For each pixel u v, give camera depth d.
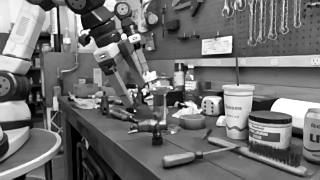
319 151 0.526
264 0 1.059
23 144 0.835
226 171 0.507
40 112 4.990
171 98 1.265
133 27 0.972
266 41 1.035
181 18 1.556
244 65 1.111
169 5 1.667
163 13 1.695
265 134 0.618
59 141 0.878
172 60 1.676
